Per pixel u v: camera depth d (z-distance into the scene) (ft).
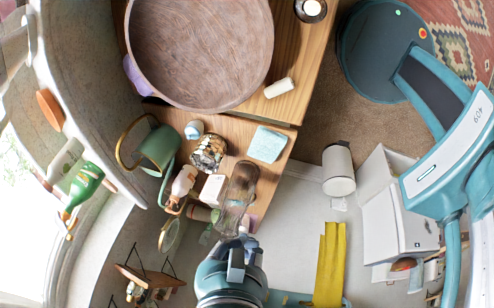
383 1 1.178
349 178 3.321
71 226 0.855
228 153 1.613
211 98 0.937
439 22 1.061
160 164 1.371
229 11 0.651
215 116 1.316
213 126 1.400
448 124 0.856
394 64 1.737
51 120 0.750
